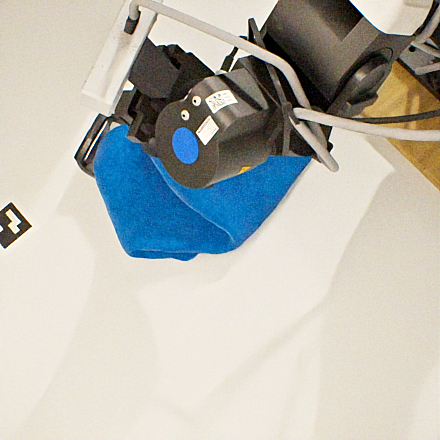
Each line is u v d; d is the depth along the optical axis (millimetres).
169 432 856
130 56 712
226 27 985
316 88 688
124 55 711
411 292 888
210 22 988
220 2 995
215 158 648
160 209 908
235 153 657
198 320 888
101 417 863
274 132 670
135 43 715
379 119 617
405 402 856
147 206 905
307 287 894
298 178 929
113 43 712
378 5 623
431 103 935
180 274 903
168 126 670
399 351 871
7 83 975
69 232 921
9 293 904
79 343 886
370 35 628
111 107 706
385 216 913
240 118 637
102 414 864
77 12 999
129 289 900
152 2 669
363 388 862
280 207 920
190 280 901
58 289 903
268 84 667
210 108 640
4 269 912
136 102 760
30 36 992
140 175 908
